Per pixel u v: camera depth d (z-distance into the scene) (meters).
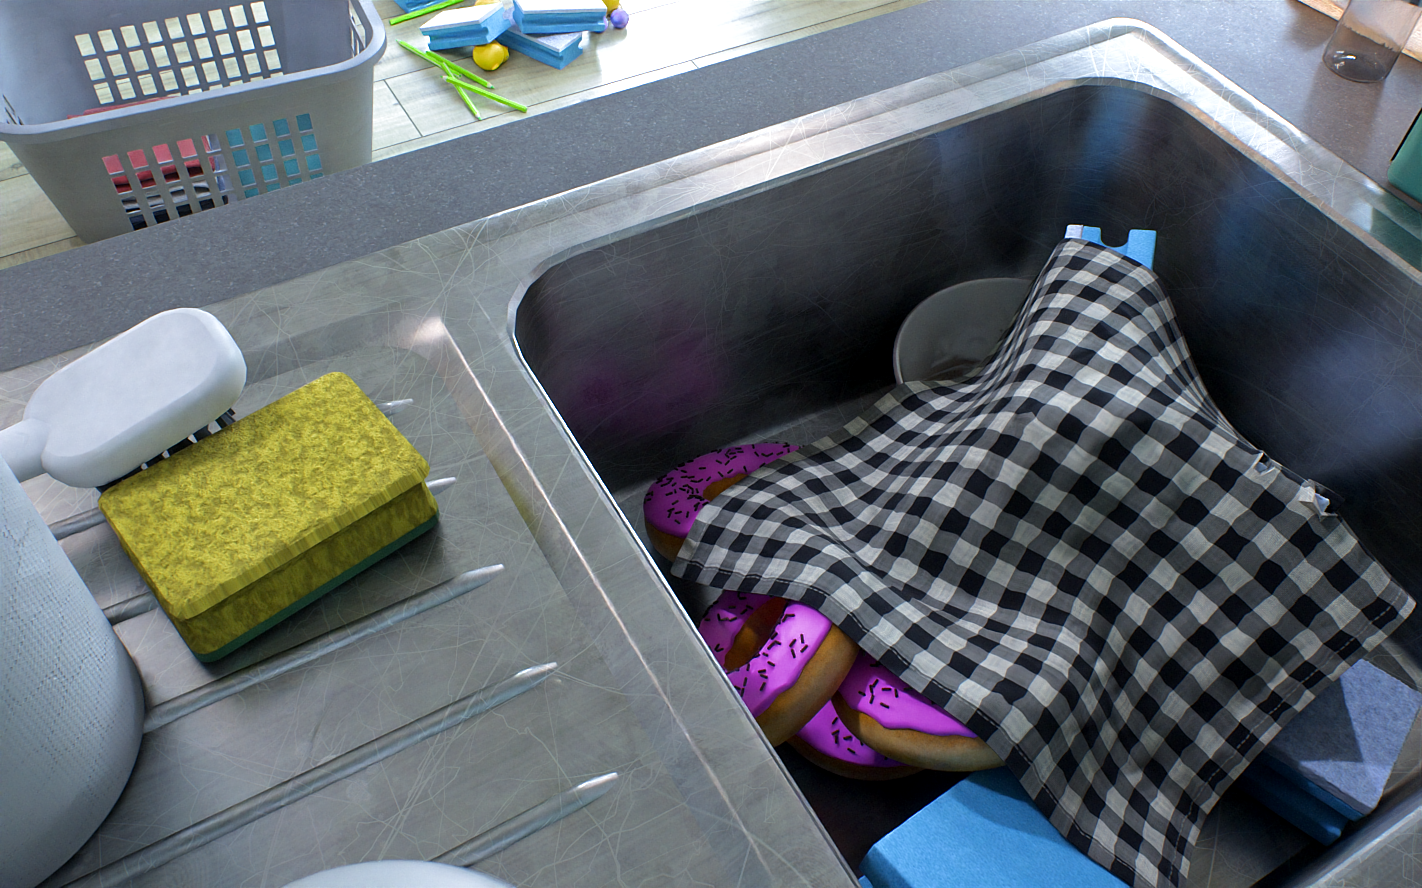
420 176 0.561
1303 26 0.686
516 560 0.429
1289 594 0.498
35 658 0.311
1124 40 0.663
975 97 0.620
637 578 0.419
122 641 0.401
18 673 0.305
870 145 0.589
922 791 0.554
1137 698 0.515
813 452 0.609
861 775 0.539
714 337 0.617
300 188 0.551
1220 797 0.559
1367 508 0.606
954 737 0.463
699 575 0.546
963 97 0.620
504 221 0.537
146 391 0.406
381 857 0.358
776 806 0.367
